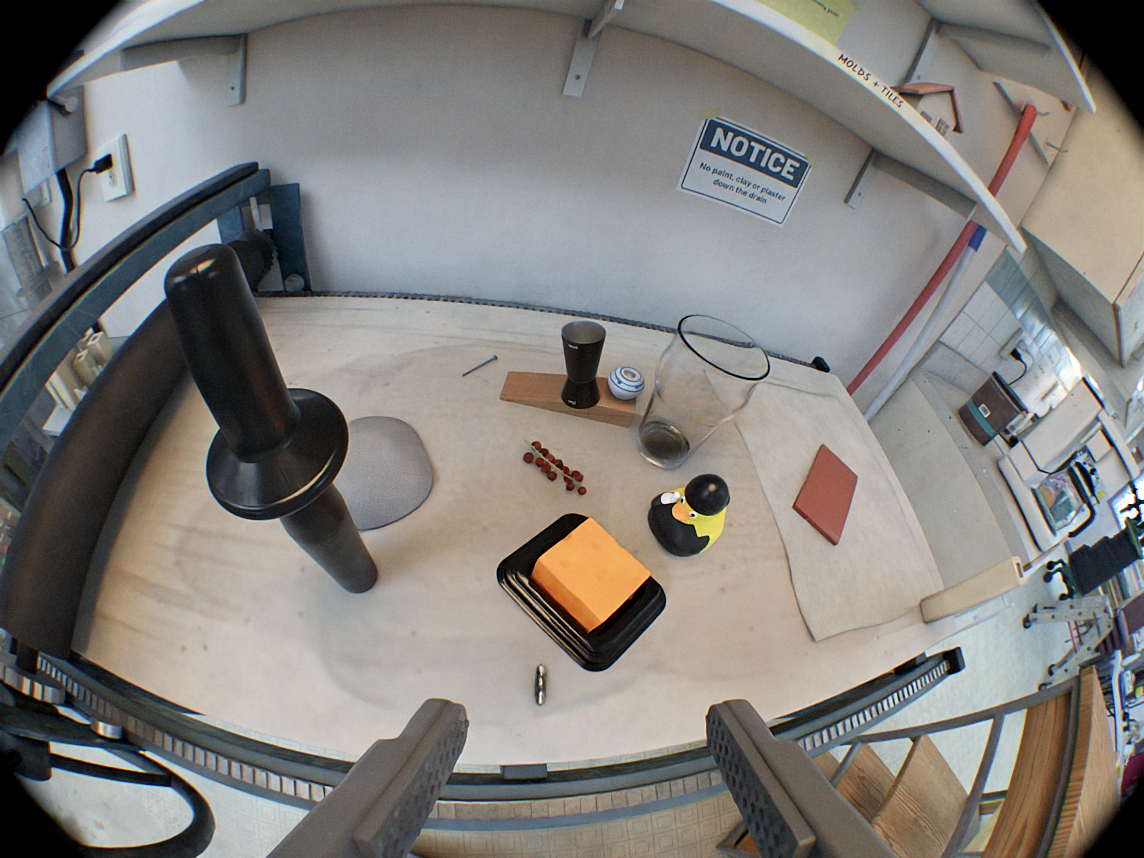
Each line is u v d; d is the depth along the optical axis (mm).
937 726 527
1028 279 497
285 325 415
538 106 369
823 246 547
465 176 443
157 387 244
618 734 240
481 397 413
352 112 325
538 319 529
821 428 540
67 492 129
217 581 222
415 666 240
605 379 440
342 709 203
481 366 443
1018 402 513
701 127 396
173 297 62
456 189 458
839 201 470
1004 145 265
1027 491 515
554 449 393
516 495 350
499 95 350
